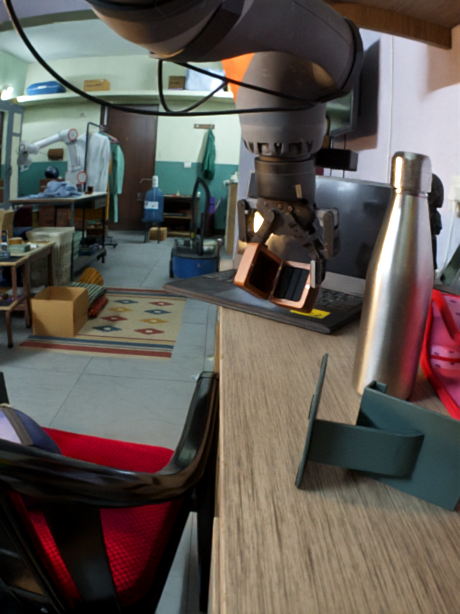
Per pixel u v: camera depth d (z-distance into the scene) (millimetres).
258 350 553
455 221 1007
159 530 625
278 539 252
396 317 405
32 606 440
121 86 6771
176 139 7056
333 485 306
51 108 6829
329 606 199
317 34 367
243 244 923
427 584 208
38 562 344
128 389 2107
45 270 3323
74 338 2661
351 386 468
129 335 2781
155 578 580
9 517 293
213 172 7089
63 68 6630
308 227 577
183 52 331
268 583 217
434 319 513
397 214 396
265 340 587
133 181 7231
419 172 378
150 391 2107
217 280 831
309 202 547
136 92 6315
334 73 416
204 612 952
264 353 544
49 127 6924
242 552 240
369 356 428
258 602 203
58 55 6276
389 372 419
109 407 1927
